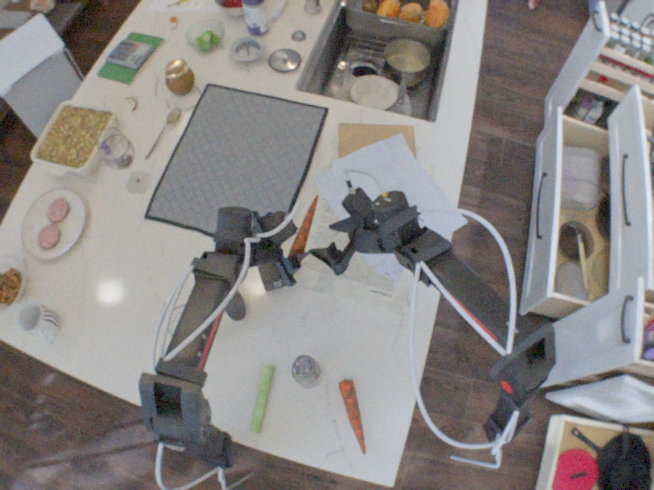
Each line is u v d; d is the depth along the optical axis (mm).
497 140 2345
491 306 660
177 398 601
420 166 1210
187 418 581
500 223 2156
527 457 1734
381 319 1053
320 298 1072
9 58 1810
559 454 1530
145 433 1772
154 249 1116
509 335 598
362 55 1680
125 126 1265
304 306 1064
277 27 1418
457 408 1826
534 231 1930
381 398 983
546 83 2520
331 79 1634
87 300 1062
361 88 1512
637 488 1415
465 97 1307
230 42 1392
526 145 2337
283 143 1231
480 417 1809
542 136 2102
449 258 729
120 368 1000
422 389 1859
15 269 1057
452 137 1250
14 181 2250
